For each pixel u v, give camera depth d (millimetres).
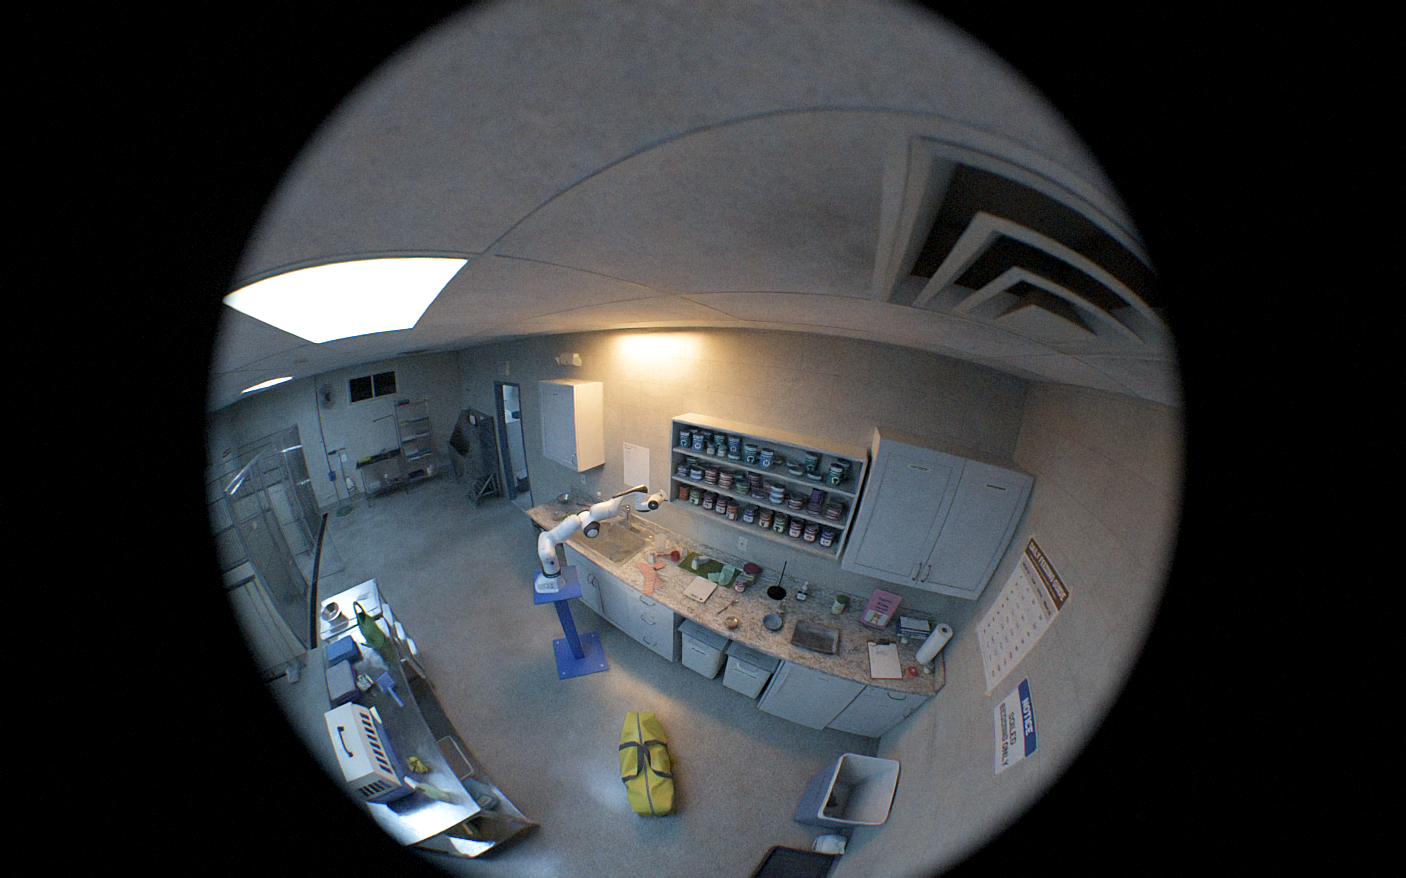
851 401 1491
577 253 443
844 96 76
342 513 2596
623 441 2498
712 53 60
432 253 280
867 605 1535
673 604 1763
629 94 96
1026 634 464
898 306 562
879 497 1233
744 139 146
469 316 980
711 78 82
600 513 1732
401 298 445
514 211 243
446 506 3838
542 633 2173
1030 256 258
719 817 793
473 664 1601
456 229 240
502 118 87
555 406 2420
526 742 1124
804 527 1784
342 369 2529
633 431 2407
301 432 1820
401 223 162
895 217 207
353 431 2969
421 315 711
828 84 69
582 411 2331
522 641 2022
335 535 2097
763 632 1552
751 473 1817
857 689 1168
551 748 1146
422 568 2430
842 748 1201
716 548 2238
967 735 427
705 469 1994
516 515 4016
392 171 75
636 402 2316
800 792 918
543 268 508
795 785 982
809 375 1585
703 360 1920
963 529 1007
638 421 2351
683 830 690
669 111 118
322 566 1471
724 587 1945
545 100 84
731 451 1810
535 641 2065
